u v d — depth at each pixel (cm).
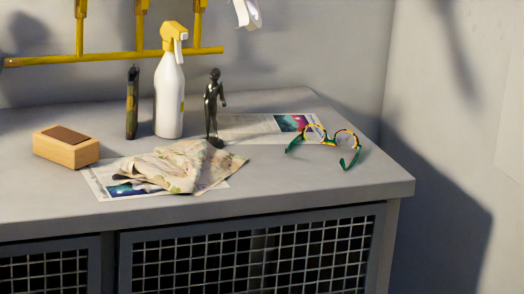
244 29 248.6
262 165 216.1
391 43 263.4
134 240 198.6
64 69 236.7
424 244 256.4
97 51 237.9
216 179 207.6
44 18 230.6
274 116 240.4
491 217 228.9
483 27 225.8
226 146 223.5
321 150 224.9
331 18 255.5
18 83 234.2
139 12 230.8
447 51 239.9
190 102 244.9
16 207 192.2
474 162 233.5
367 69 264.6
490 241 230.0
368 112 269.6
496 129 224.6
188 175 206.1
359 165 219.2
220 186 205.7
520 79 192.9
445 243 247.4
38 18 230.1
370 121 270.8
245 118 238.2
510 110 196.7
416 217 259.0
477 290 236.2
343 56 260.7
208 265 238.1
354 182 211.6
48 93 237.6
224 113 240.2
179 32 214.5
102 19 235.4
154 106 224.8
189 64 247.1
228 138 227.3
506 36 218.3
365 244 227.3
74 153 205.9
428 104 249.6
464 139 236.5
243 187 206.2
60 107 237.0
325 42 257.5
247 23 195.3
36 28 230.8
